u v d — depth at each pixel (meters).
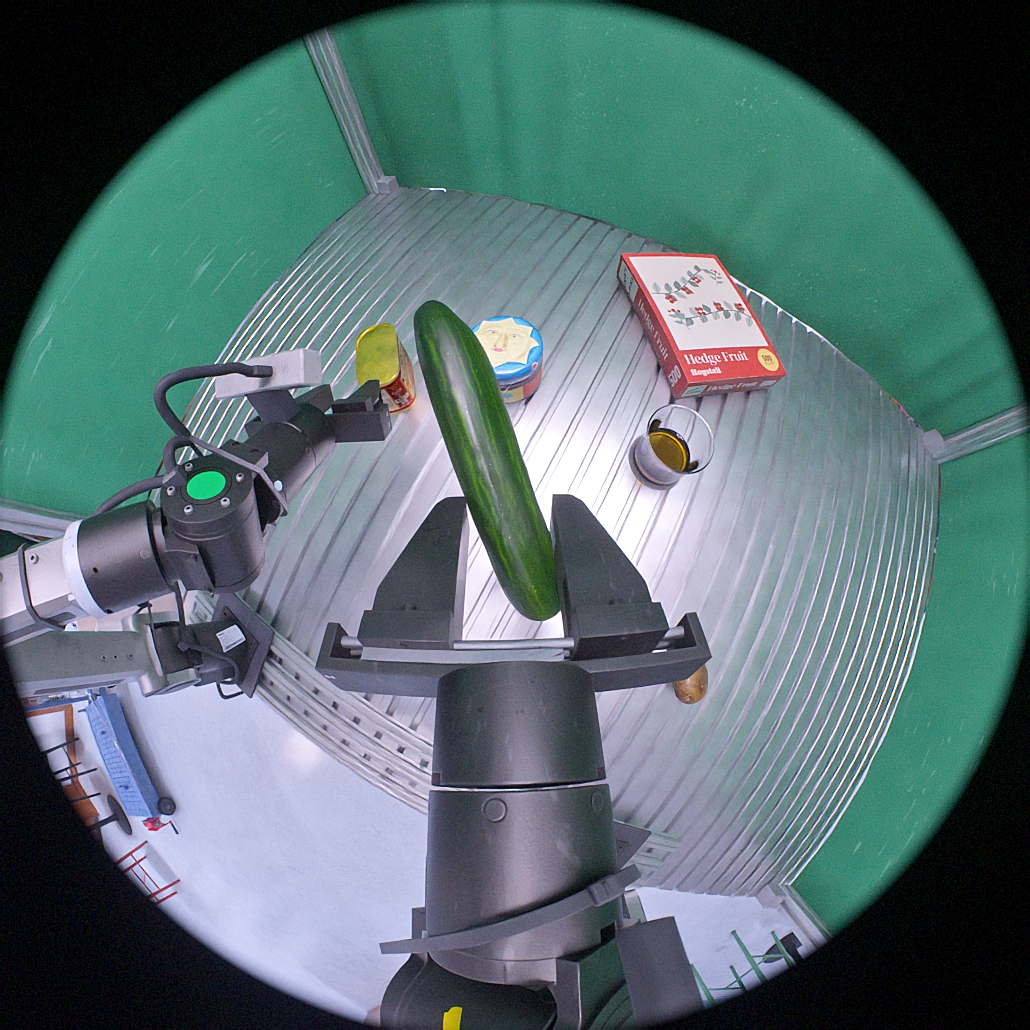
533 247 0.497
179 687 0.252
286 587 0.424
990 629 0.189
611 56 0.184
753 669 0.371
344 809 1.001
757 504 0.406
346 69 0.245
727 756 0.351
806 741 0.341
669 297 0.408
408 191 0.559
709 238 0.422
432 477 0.434
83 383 0.251
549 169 0.433
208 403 0.488
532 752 0.076
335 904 0.889
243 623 0.389
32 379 0.155
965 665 0.218
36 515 0.207
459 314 0.476
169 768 1.026
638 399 0.438
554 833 0.060
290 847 0.957
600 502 0.430
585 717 0.090
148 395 0.392
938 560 0.352
